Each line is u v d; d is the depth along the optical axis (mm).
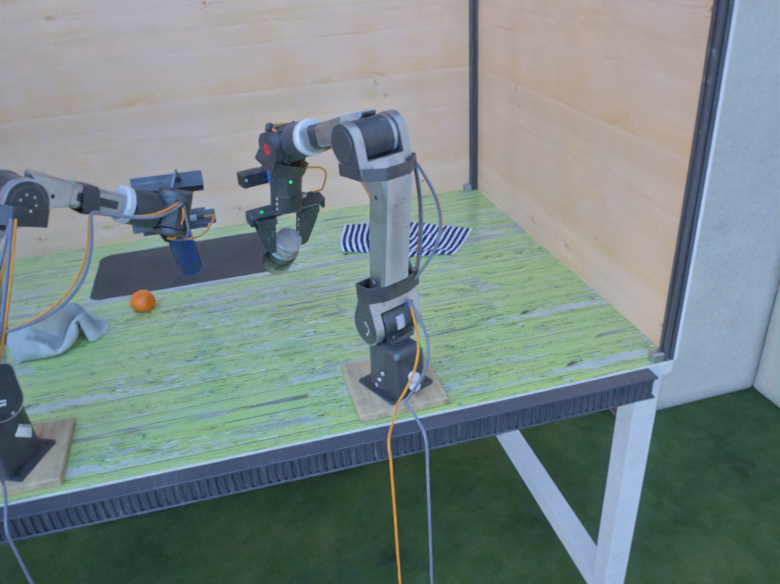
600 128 1234
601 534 1394
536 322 1273
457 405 1072
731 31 878
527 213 1616
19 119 1555
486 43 1670
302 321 1335
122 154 1650
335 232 1714
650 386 1110
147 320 1379
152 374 1205
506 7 1523
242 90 1650
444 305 1353
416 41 1698
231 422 1071
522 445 1851
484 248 1573
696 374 2272
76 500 944
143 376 1201
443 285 1427
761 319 2228
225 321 1355
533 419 1078
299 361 1211
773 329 2223
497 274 1454
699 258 2035
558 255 1494
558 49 1330
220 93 1641
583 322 1262
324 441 1022
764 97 1825
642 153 1121
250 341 1282
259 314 1370
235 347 1267
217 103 1650
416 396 1074
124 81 1574
